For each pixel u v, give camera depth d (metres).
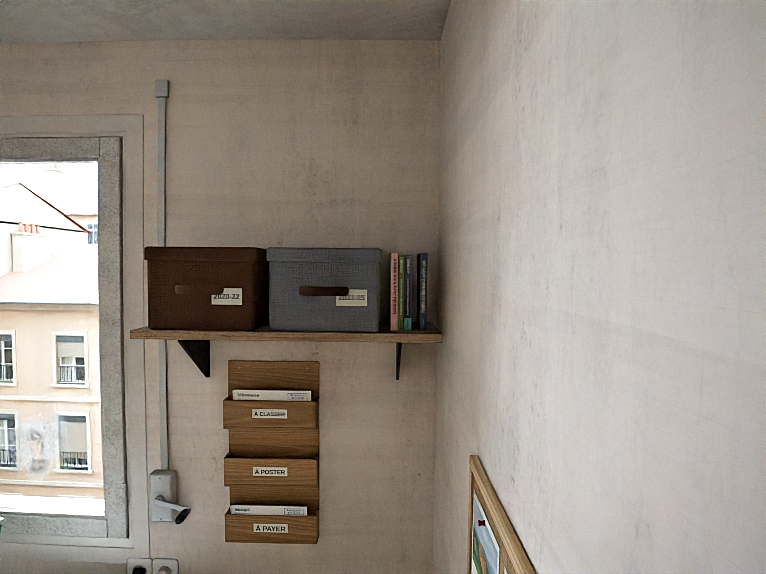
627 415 0.320
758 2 0.204
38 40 1.426
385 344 1.481
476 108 0.868
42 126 1.448
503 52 0.668
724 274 0.228
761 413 0.203
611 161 0.347
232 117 1.452
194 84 1.448
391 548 1.507
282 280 1.216
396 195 1.462
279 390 1.427
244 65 1.446
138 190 1.456
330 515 1.502
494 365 0.711
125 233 1.466
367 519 1.503
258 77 1.448
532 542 0.516
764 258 0.203
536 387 0.514
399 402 1.488
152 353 1.481
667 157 0.276
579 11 0.403
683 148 0.261
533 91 0.532
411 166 1.459
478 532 0.752
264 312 1.318
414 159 1.458
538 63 0.514
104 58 1.445
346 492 1.499
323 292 1.183
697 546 0.243
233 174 1.459
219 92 1.449
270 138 1.455
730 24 0.222
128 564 1.499
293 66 1.447
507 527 0.589
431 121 1.454
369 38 1.435
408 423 1.490
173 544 1.506
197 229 1.466
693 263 0.252
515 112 0.606
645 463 0.296
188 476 1.497
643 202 0.303
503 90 0.669
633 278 0.315
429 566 1.509
